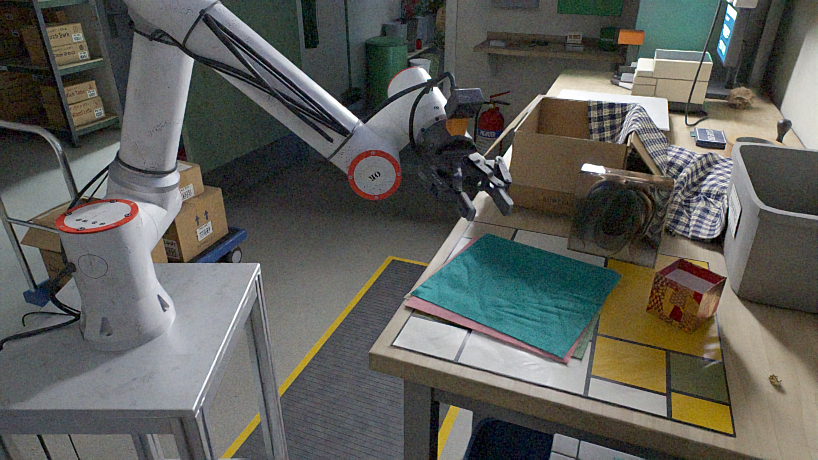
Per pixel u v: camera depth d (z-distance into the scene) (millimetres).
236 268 1121
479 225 998
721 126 1520
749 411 611
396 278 2468
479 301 784
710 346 706
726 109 1668
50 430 811
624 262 886
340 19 4297
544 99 1211
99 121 4108
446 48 3121
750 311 773
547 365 674
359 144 803
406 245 2740
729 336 725
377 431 1709
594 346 705
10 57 4034
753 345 709
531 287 815
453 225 2929
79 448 1656
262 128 3307
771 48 1847
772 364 678
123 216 859
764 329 738
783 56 1790
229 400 1828
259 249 2702
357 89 4593
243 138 3179
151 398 807
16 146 4001
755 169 955
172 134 931
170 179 972
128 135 911
